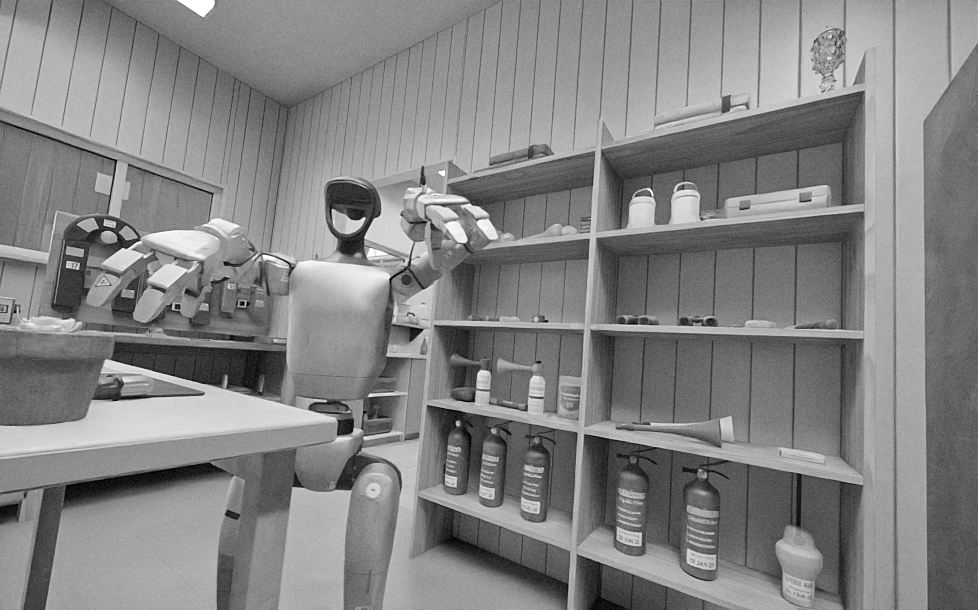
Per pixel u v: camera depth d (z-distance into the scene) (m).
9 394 0.334
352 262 0.832
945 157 1.091
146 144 2.701
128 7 2.542
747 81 1.531
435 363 1.900
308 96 3.315
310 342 0.788
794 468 1.093
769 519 1.344
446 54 2.476
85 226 2.259
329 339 0.788
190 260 0.536
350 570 0.736
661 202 1.658
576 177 1.762
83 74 2.440
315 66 2.946
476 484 1.985
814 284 1.349
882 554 1.188
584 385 1.444
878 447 1.219
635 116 1.761
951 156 1.058
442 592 1.565
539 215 1.975
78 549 1.656
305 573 1.617
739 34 1.566
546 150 1.695
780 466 1.111
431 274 0.851
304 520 2.092
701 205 1.572
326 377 0.789
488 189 1.966
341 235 0.825
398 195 4.633
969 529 0.926
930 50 1.255
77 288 2.238
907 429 1.189
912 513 1.164
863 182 1.091
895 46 1.304
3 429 0.326
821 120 1.244
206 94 2.990
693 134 1.372
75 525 1.849
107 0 2.500
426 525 1.873
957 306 1.007
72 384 0.361
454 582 1.640
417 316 4.645
